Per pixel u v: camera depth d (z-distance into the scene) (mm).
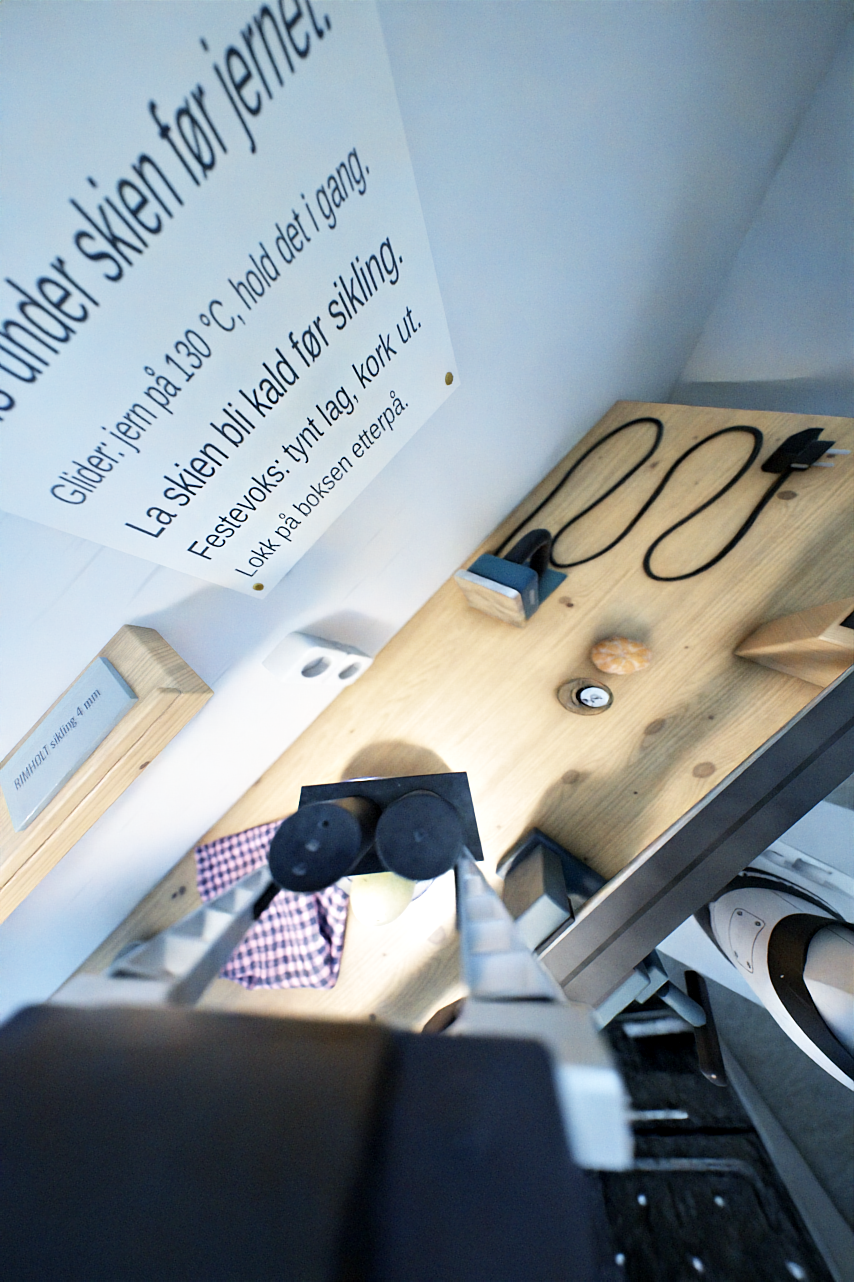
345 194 132
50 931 377
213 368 141
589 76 165
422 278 173
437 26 121
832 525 320
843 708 200
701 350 514
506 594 281
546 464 439
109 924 481
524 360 273
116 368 122
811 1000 196
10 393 110
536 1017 57
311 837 98
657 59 182
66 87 84
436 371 219
